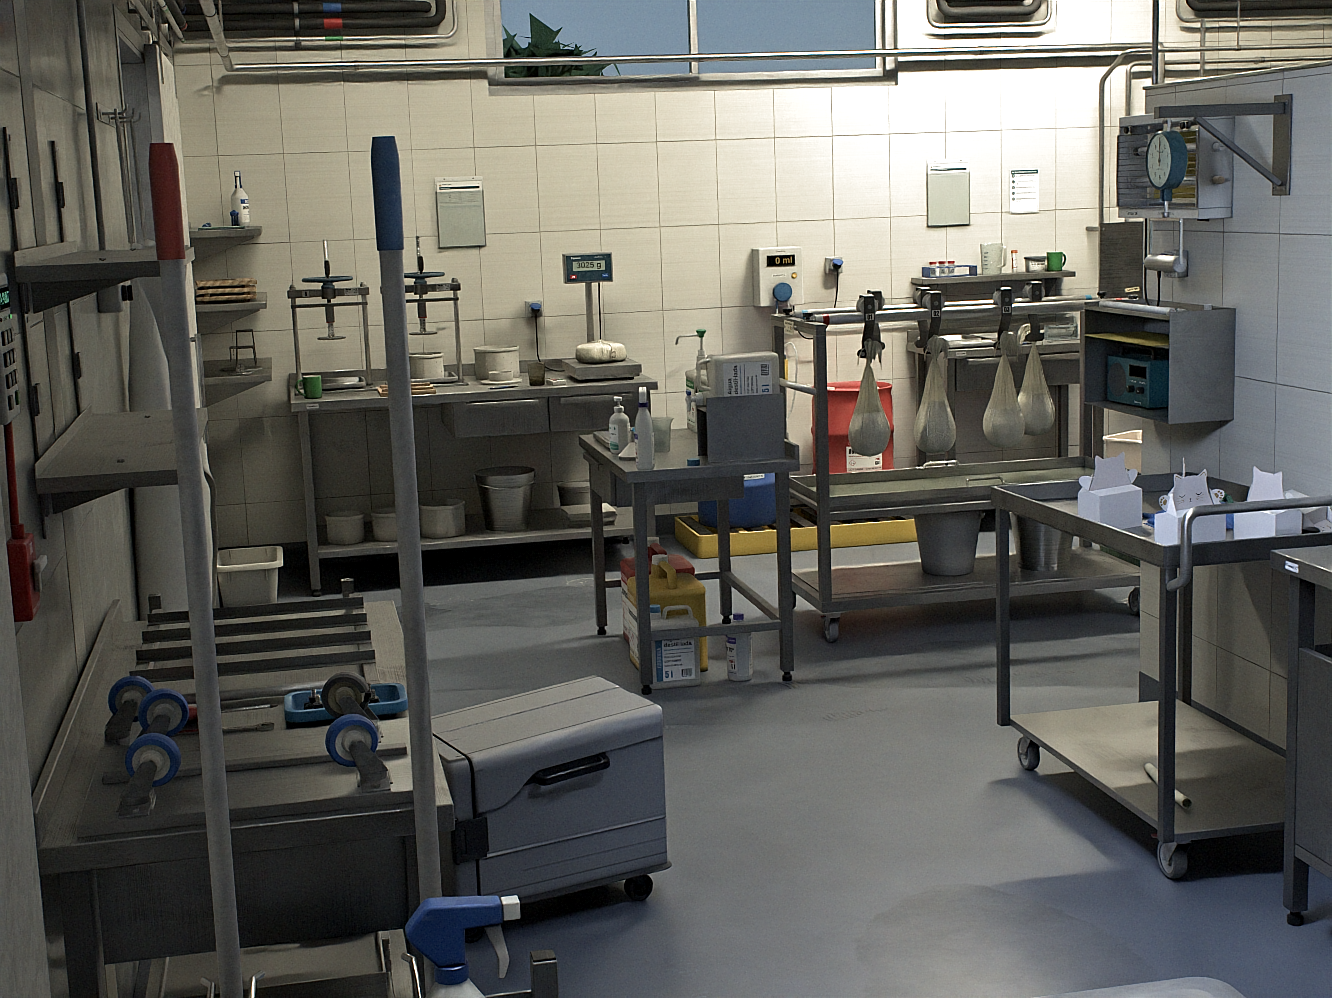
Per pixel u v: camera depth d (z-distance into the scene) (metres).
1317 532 4.340
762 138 8.625
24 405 2.750
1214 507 4.052
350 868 2.578
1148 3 8.920
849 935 4.107
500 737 4.203
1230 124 4.950
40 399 2.830
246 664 3.177
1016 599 7.290
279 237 8.233
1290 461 4.796
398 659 3.321
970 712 5.778
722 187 8.622
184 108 8.060
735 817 4.899
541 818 4.181
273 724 2.927
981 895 4.307
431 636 7.044
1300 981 3.797
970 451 9.100
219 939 1.840
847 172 8.738
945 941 4.056
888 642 6.689
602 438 6.581
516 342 8.535
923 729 5.618
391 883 2.594
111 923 2.519
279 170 8.187
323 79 8.164
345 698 2.777
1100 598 7.254
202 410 3.554
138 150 6.086
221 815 1.818
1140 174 5.428
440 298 8.105
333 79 8.173
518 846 4.162
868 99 8.702
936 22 8.712
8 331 2.445
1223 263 5.062
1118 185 5.428
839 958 3.988
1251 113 4.673
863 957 3.988
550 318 8.550
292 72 8.131
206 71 8.055
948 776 5.169
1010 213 8.944
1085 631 6.742
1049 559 6.992
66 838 2.444
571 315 8.569
